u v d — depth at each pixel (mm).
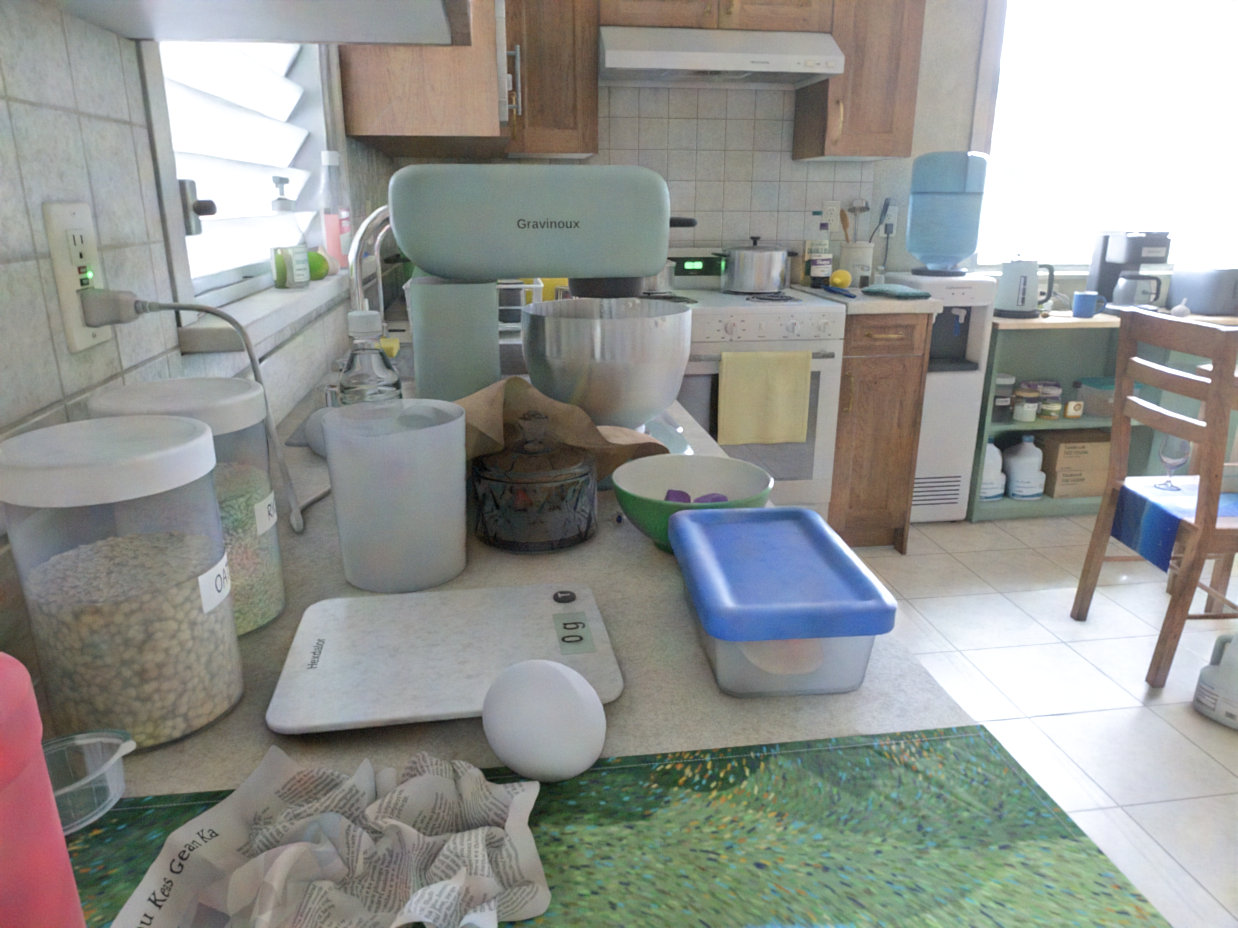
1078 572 2910
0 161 568
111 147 739
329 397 1168
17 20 594
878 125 2854
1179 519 2155
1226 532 2086
